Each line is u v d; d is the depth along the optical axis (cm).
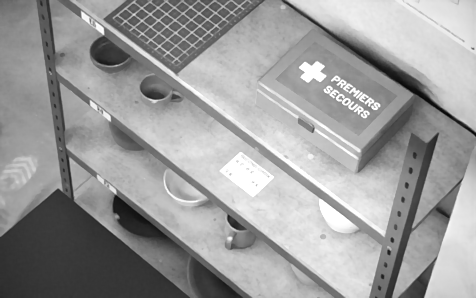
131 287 343.6
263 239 311.4
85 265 346.7
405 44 282.6
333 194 274.1
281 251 308.8
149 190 352.9
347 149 272.2
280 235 307.4
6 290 342.0
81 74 330.6
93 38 336.9
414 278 302.4
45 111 470.1
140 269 346.5
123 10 298.1
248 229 313.6
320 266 303.3
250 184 314.6
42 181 454.3
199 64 290.9
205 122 324.0
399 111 275.6
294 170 279.1
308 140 280.3
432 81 284.4
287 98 276.2
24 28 490.0
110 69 326.9
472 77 273.8
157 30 295.3
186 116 324.7
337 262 304.0
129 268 346.6
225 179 315.2
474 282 264.4
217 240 345.2
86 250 349.1
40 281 343.7
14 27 490.1
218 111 286.0
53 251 348.6
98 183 395.9
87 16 300.3
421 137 282.3
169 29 295.6
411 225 266.0
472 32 264.1
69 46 335.3
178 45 293.2
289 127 282.0
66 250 348.9
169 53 292.0
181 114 325.0
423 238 308.2
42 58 482.7
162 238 386.4
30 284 343.2
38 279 344.0
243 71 290.3
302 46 283.8
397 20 279.1
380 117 274.3
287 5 300.8
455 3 262.0
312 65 281.0
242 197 312.7
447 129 283.6
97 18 297.7
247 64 291.3
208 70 290.1
